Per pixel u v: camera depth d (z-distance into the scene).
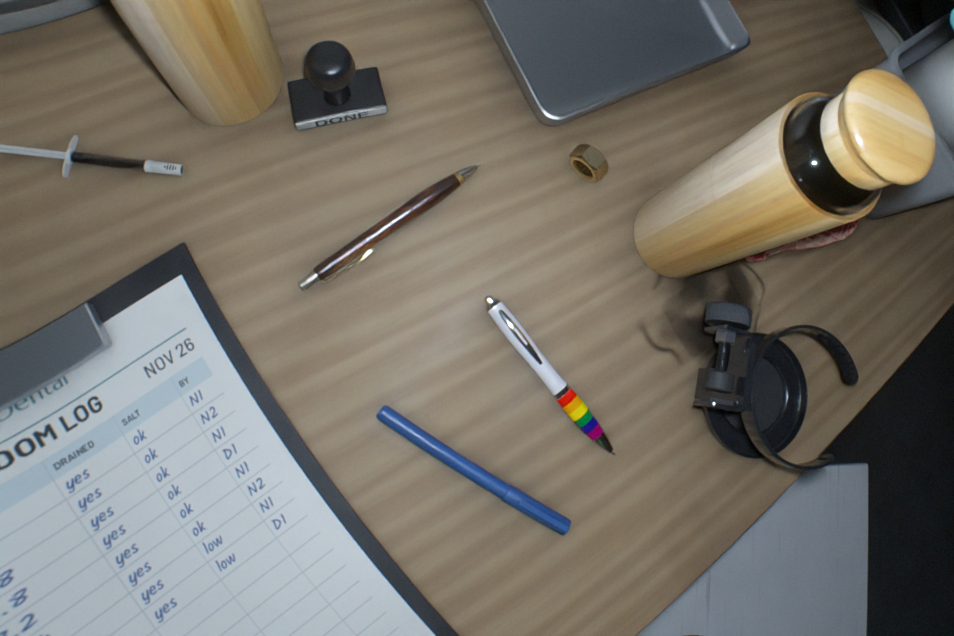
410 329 0.329
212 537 0.234
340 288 0.316
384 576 0.272
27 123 0.242
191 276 0.272
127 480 0.220
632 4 0.492
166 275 0.264
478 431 0.329
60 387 0.216
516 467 0.332
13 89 0.242
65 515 0.202
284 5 0.347
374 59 0.369
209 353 0.265
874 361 0.499
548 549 0.323
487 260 0.366
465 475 0.310
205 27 0.223
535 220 0.391
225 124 0.305
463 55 0.403
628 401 0.381
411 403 0.315
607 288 0.401
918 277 0.562
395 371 0.317
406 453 0.304
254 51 0.273
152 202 0.273
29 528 0.195
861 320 0.507
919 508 1.519
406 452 0.305
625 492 0.359
